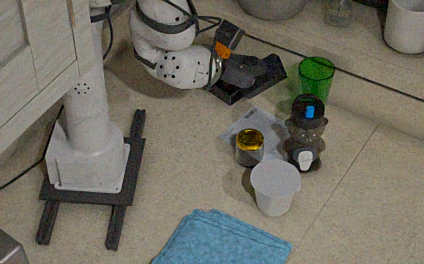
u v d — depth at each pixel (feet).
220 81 6.138
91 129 5.159
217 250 5.128
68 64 3.953
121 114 6.047
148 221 5.357
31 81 3.747
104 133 5.249
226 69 5.280
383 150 5.786
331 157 5.742
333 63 5.806
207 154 5.766
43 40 3.713
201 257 5.092
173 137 5.882
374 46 5.795
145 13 4.680
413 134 5.857
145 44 4.990
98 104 5.059
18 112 3.749
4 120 3.679
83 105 5.012
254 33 6.030
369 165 5.688
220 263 5.061
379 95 5.806
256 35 6.032
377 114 5.922
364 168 5.669
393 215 5.383
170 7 4.628
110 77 6.328
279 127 5.946
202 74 5.036
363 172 5.644
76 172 5.318
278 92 6.204
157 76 5.114
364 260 5.137
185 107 6.095
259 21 5.996
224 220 5.325
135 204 5.456
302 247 5.208
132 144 5.715
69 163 5.266
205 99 6.154
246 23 6.012
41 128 5.950
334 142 5.841
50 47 3.778
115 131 5.453
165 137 5.882
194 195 5.508
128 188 5.437
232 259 5.081
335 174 5.632
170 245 5.176
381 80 5.671
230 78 5.280
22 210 5.425
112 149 5.340
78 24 3.904
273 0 5.863
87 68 4.109
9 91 3.634
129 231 5.302
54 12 3.708
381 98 5.813
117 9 6.379
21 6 3.508
